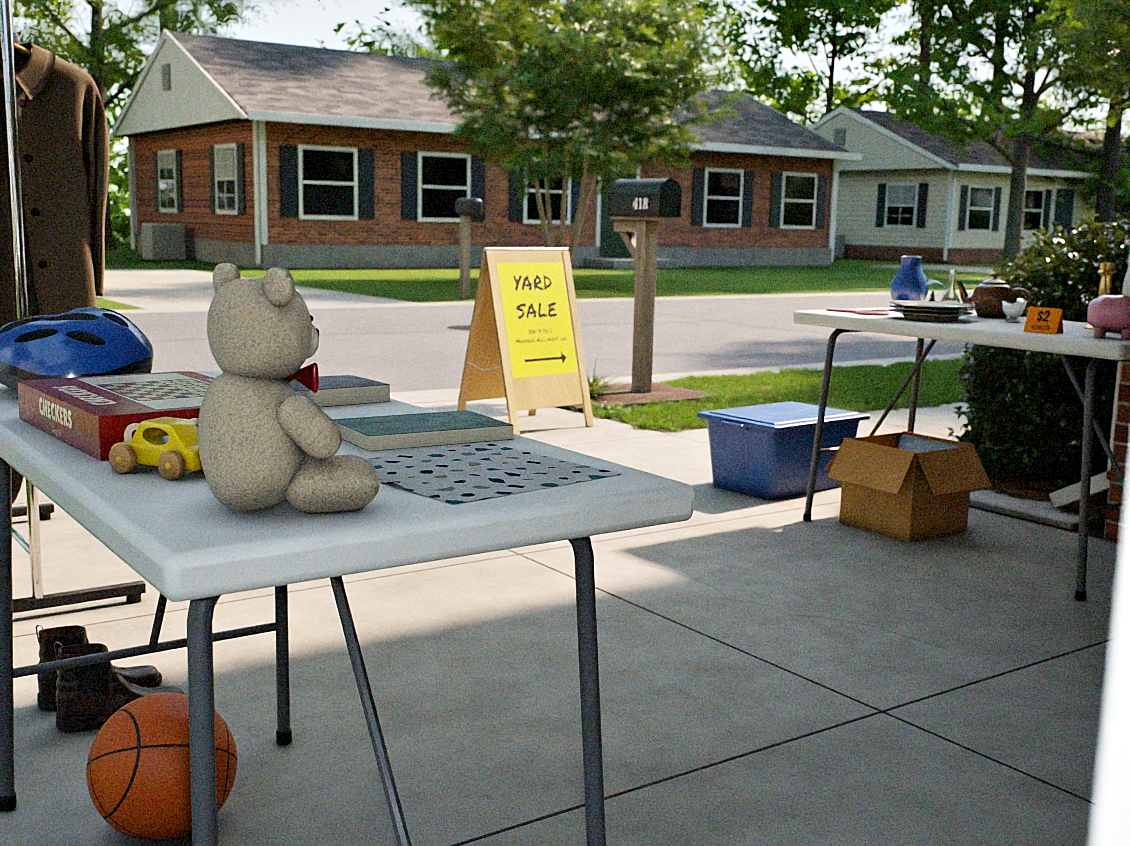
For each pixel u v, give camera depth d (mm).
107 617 3135
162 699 2013
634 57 17459
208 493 1297
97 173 3123
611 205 7251
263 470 1166
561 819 2134
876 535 4140
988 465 5222
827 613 3298
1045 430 4894
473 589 3440
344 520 1196
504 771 2314
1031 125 25210
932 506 4101
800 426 4599
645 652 2969
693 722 2560
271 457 1164
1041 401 4649
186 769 1943
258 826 2086
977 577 3669
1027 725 2584
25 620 3098
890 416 6734
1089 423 3407
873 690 2759
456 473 1417
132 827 1946
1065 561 3868
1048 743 2495
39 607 3113
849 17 43117
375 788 2234
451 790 2233
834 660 2943
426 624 3136
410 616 3196
